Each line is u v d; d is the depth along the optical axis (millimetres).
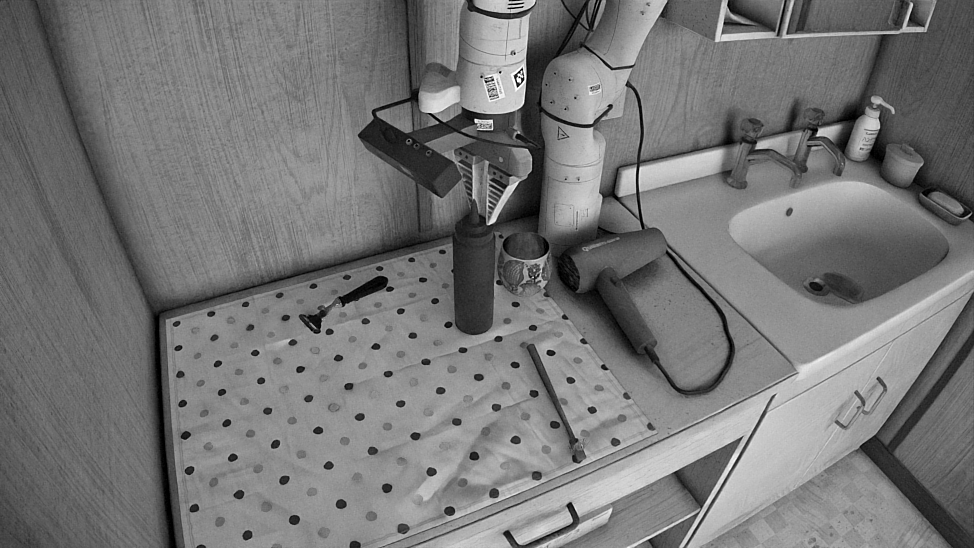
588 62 774
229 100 715
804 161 1220
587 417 723
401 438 692
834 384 975
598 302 889
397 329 834
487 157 656
